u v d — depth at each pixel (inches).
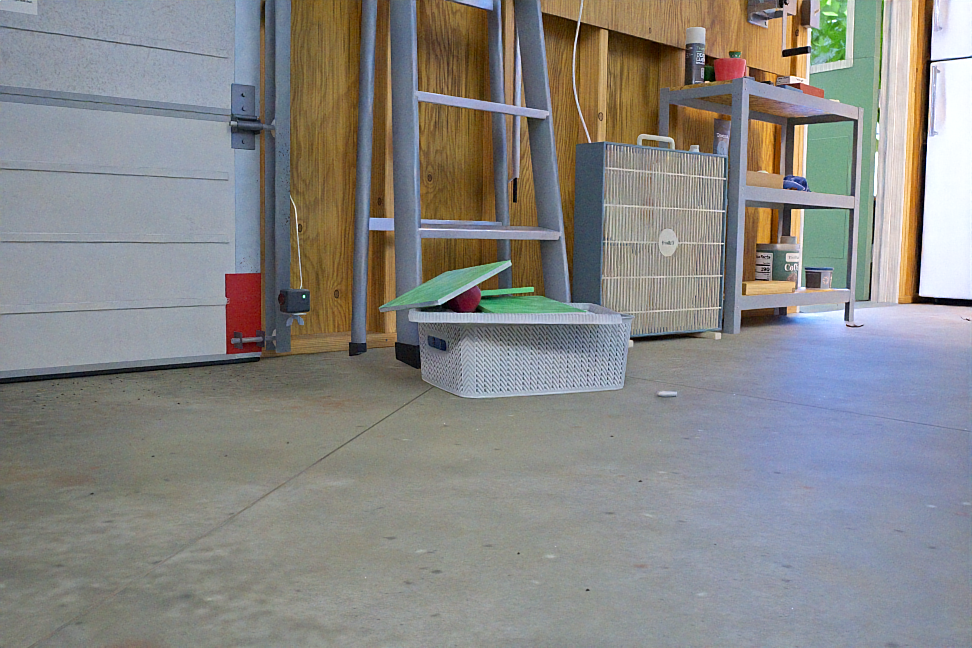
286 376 71.59
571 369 65.78
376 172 90.74
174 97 72.16
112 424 52.46
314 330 89.60
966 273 166.20
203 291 75.20
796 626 26.20
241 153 76.45
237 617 26.25
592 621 26.48
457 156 100.04
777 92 113.17
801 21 139.53
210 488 39.67
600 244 93.55
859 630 25.91
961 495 40.15
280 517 35.80
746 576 30.19
